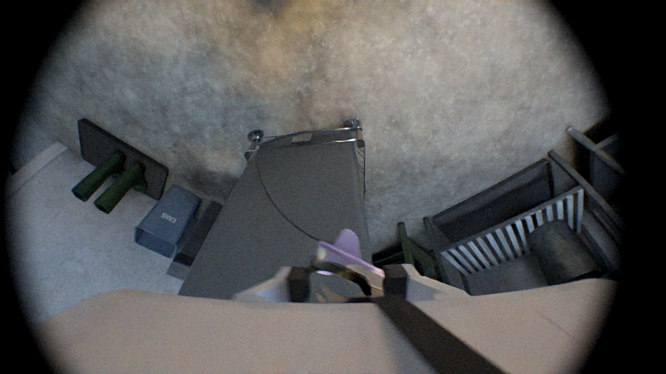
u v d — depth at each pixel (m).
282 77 0.788
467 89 0.741
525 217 0.859
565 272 0.698
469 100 0.772
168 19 0.623
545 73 0.626
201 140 1.037
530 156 0.916
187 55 0.727
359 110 0.867
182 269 1.083
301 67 0.755
